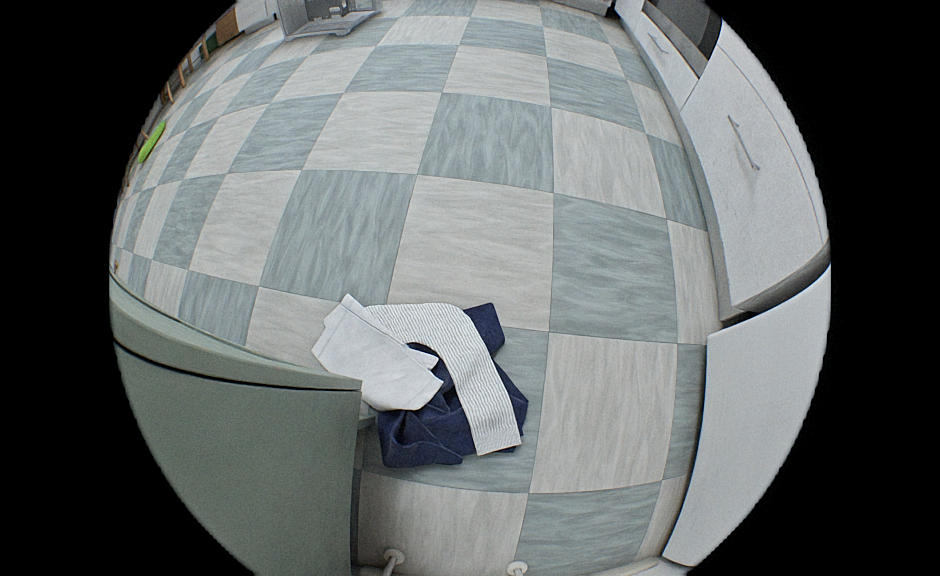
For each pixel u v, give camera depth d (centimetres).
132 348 5.8
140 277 56.6
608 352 56.5
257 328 55.3
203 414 11.3
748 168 42.2
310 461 25.6
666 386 54.2
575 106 78.5
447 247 62.3
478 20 96.6
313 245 61.7
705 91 52.7
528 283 60.5
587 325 58.1
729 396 40.6
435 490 47.4
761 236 40.0
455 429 47.8
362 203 65.2
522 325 57.8
